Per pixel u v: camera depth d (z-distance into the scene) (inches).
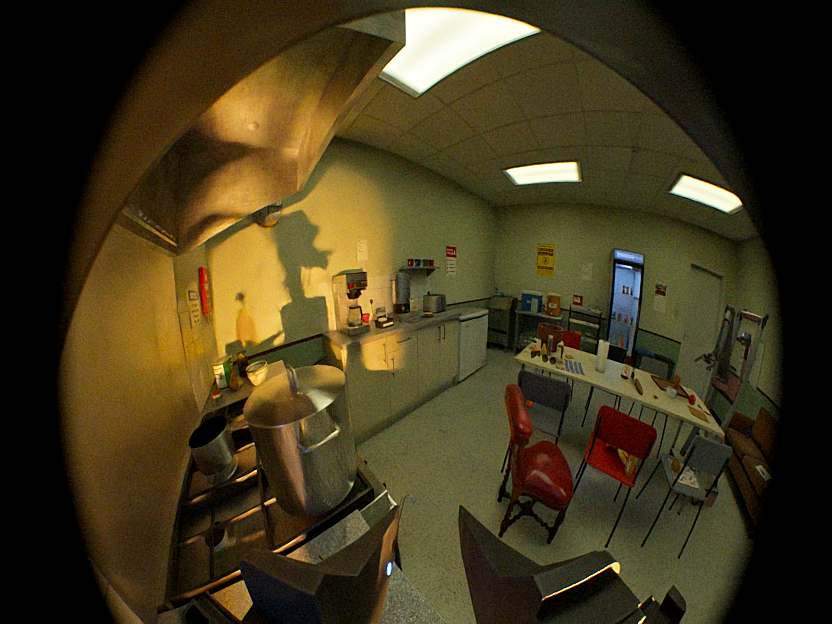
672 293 70.58
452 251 133.43
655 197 54.17
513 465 46.80
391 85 42.97
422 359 97.43
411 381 94.63
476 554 2.77
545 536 43.79
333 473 16.90
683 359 71.12
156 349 13.97
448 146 81.91
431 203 112.73
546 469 40.18
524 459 45.44
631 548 29.56
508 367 145.43
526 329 173.33
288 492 14.74
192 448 15.14
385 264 99.03
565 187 98.09
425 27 24.49
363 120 59.56
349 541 15.07
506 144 73.34
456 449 79.03
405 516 55.14
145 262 10.43
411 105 54.36
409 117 61.08
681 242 56.31
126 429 5.95
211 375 40.72
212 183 21.82
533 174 94.33
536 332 166.52
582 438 73.68
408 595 11.58
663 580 16.64
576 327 138.12
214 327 49.23
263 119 20.42
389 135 71.98
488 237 167.13
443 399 112.03
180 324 23.00
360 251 87.14
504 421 91.97
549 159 75.02
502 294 174.30
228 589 8.24
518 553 2.32
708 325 49.16
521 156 80.26
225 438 19.41
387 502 21.98
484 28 22.85
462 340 119.31
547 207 133.44
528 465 43.21
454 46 29.58
